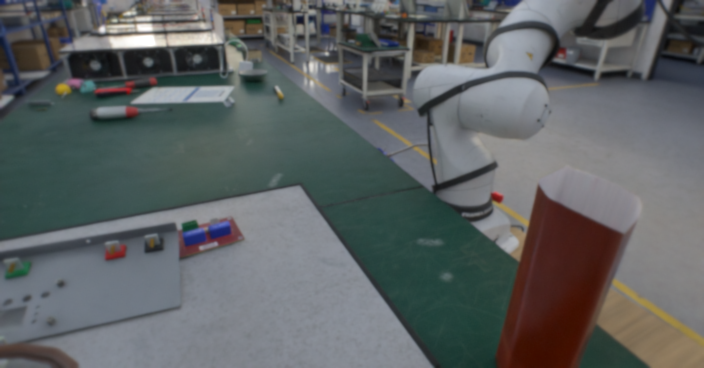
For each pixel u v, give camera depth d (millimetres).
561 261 267
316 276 495
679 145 3191
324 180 762
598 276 245
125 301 437
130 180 753
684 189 2474
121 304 434
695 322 1471
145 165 816
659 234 2010
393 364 379
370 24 5945
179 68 1677
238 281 484
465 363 392
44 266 463
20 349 361
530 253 295
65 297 434
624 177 2626
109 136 972
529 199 2337
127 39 1757
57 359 354
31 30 6520
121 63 1543
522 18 711
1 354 364
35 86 4850
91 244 493
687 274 1724
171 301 443
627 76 5780
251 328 417
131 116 1101
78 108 1194
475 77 664
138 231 505
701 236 1996
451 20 5075
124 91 1338
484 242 581
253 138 966
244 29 9436
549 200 267
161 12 3631
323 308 445
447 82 691
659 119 3841
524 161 2852
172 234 521
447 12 5378
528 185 2504
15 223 612
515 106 610
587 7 714
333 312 440
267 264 515
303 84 5005
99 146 911
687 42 7072
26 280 446
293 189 706
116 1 11972
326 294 466
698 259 1822
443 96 690
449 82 689
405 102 4270
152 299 443
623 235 227
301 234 578
